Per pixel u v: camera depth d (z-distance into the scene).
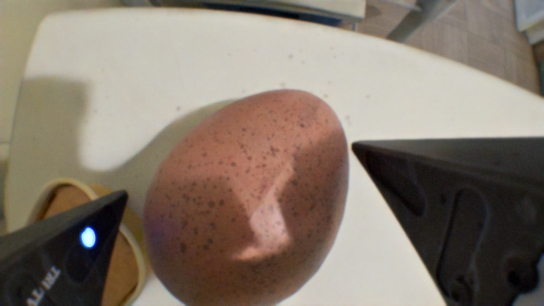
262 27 0.110
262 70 0.109
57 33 0.110
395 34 0.278
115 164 0.108
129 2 0.279
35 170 0.108
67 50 0.110
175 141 0.108
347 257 0.107
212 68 0.109
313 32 0.111
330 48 0.110
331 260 0.107
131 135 0.109
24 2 0.151
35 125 0.109
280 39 0.110
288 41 0.110
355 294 0.106
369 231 0.107
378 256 0.107
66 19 0.111
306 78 0.109
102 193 0.096
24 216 0.107
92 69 0.110
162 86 0.109
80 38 0.110
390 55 0.110
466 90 0.109
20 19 0.153
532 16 0.912
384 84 0.109
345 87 0.109
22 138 0.108
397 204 0.053
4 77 0.154
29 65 0.110
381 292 0.106
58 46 0.110
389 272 0.107
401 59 0.110
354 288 0.106
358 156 0.071
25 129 0.109
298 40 0.110
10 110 0.169
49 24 0.111
